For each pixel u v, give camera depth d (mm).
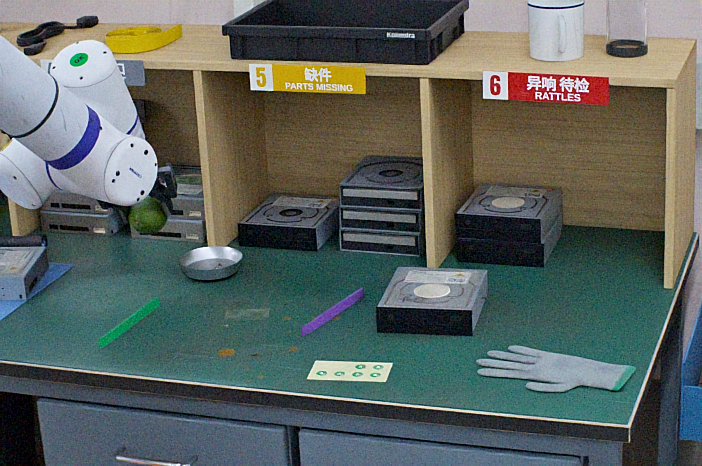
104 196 2220
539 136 2764
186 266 2677
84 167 2180
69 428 2396
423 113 2538
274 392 2238
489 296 2518
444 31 2576
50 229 2910
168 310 2532
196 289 2610
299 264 2693
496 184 2776
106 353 2385
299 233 2743
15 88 2046
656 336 2338
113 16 3030
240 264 2707
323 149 2907
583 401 2152
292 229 2745
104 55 2340
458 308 2375
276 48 2602
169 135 3000
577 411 2125
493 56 2564
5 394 3022
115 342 2422
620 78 2411
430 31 2498
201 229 2806
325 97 2870
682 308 2741
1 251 2706
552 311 2448
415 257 2695
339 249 2750
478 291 2434
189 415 2547
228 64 2617
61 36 2883
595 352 2298
